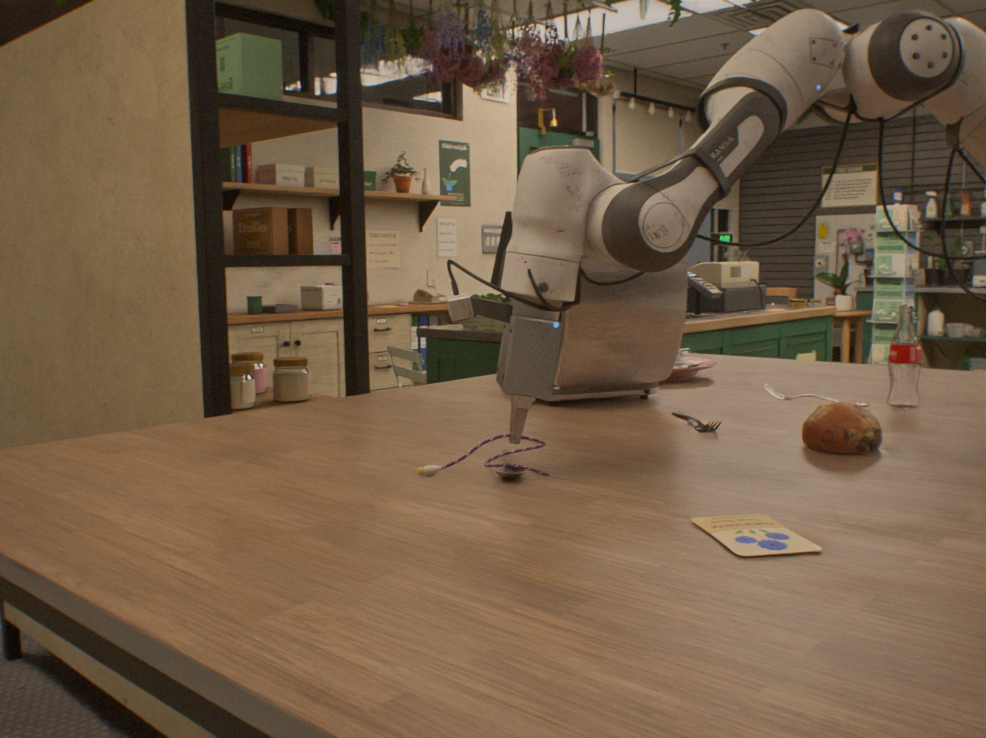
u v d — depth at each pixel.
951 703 0.510
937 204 7.812
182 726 1.896
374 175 5.371
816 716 0.499
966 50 1.090
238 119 1.822
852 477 1.042
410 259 5.883
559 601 0.675
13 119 2.228
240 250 1.928
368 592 0.699
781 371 2.029
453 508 0.935
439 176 6.021
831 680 0.541
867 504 0.927
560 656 0.581
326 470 1.114
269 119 1.829
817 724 0.490
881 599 0.668
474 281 6.339
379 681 0.549
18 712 2.331
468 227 6.258
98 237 1.953
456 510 0.927
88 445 1.287
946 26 1.029
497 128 6.405
